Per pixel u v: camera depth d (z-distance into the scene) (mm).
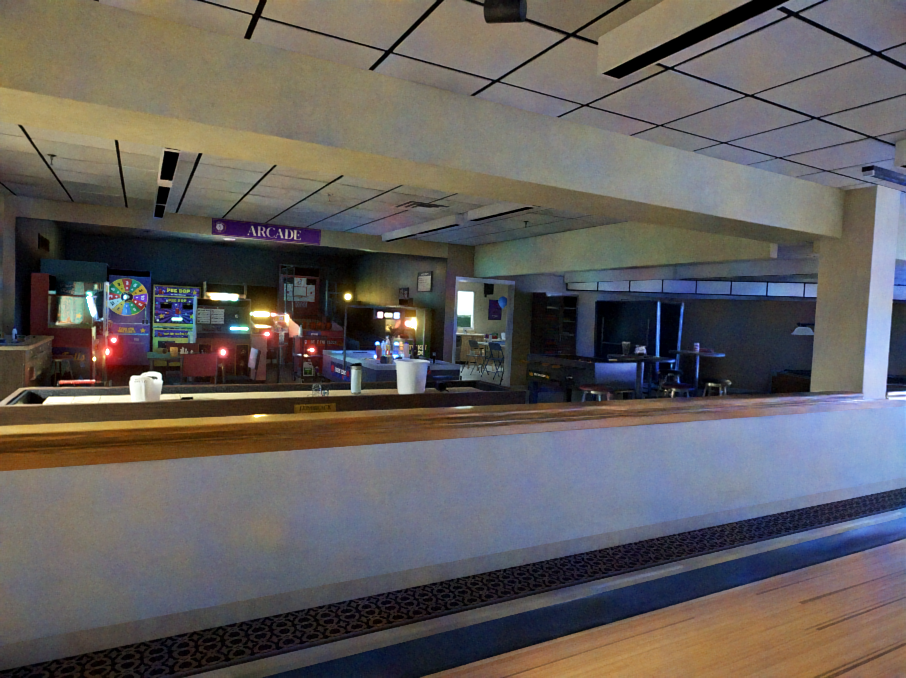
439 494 3049
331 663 2328
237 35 2675
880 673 2427
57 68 2383
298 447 2668
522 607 2778
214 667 2197
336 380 8038
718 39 2512
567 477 3455
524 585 3077
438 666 2423
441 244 10202
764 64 2729
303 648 2356
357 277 14528
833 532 4025
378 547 2901
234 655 2351
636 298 12491
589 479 3538
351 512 2823
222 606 2558
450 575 3104
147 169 5537
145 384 3974
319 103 2895
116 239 12512
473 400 4762
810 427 4611
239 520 2576
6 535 2179
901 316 10874
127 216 7917
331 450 2757
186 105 2615
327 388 4927
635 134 3852
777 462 4431
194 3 2405
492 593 2973
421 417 2956
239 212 7864
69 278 8729
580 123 3671
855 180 4755
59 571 2265
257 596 2632
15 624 2208
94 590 2325
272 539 2649
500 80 3059
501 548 3257
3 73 2301
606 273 9737
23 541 2205
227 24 2574
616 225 7388
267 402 3981
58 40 2379
